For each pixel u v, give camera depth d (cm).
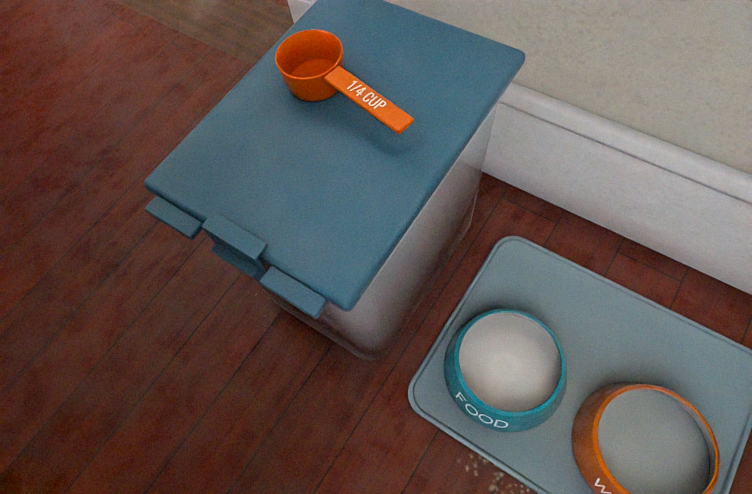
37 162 82.5
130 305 69.4
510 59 44.4
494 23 53.2
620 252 66.0
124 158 81.1
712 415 56.2
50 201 78.7
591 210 66.4
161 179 42.2
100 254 73.5
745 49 41.2
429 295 65.9
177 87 87.0
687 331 60.4
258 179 41.3
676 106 48.9
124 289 70.6
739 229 54.7
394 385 61.2
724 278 62.3
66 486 59.7
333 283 36.6
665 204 58.0
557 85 55.0
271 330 65.8
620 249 66.2
